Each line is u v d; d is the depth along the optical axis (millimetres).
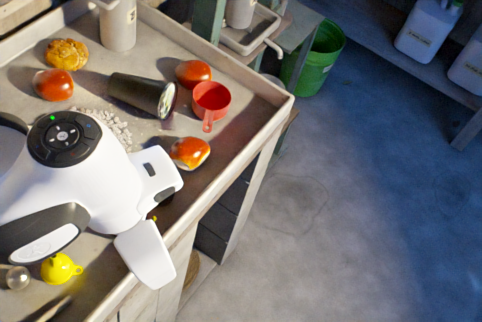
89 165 514
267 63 2668
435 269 2164
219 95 1333
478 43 2305
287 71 2499
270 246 2083
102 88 1302
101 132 531
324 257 2100
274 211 2178
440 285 2126
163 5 1851
